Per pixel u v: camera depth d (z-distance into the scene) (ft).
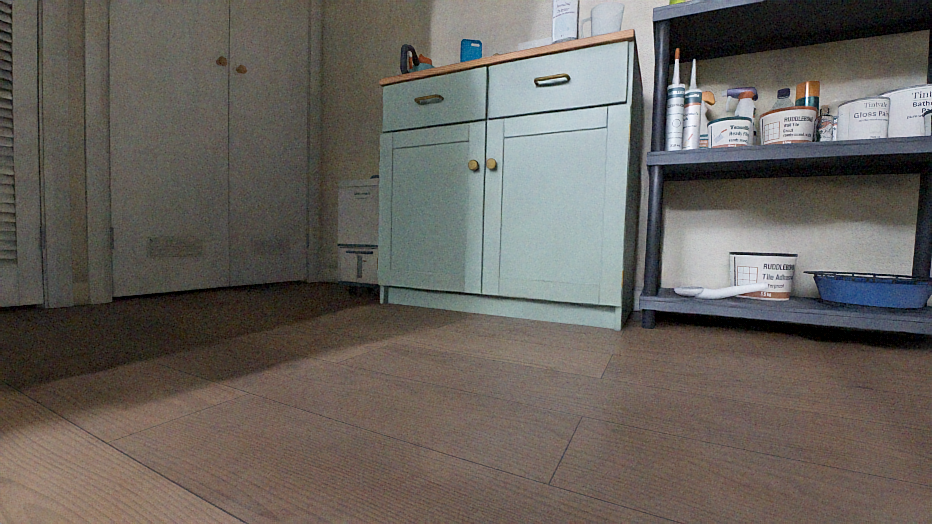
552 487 1.336
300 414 1.842
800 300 3.895
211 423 1.720
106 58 4.488
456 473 1.406
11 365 2.343
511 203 4.225
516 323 4.087
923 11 3.524
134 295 5.210
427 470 1.420
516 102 4.126
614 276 3.765
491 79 4.240
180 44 5.182
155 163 5.015
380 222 5.001
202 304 4.687
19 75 3.859
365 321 3.987
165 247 5.163
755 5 3.606
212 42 5.550
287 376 2.343
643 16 4.887
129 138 4.746
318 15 7.125
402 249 4.894
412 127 4.723
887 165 3.840
